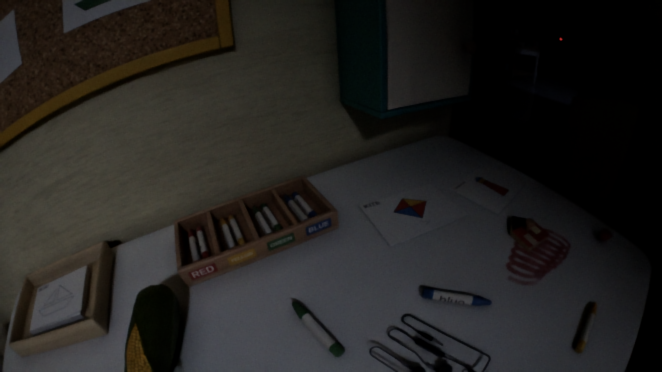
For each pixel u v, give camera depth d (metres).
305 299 0.306
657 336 0.398
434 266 0.334
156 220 0.427
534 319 0.242
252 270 0.346
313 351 0.249
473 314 0.267
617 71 1.416
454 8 0.381
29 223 0.261
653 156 1.098
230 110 0.416
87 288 0.285
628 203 1.105
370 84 0.411
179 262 0.313
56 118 0.247
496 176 0.501
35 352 0.157
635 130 1.296
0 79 0.134
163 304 0.239
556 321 0.230
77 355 0.192
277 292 0.316
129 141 0.343
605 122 1.012
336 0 0.398
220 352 0.243
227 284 0.325
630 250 0.278
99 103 0.287
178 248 0.335
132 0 0.235
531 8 7.191
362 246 0.375
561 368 0.179
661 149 0.994
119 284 0.310
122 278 0.321
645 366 0.342
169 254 0.370
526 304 0.262
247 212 0.402
